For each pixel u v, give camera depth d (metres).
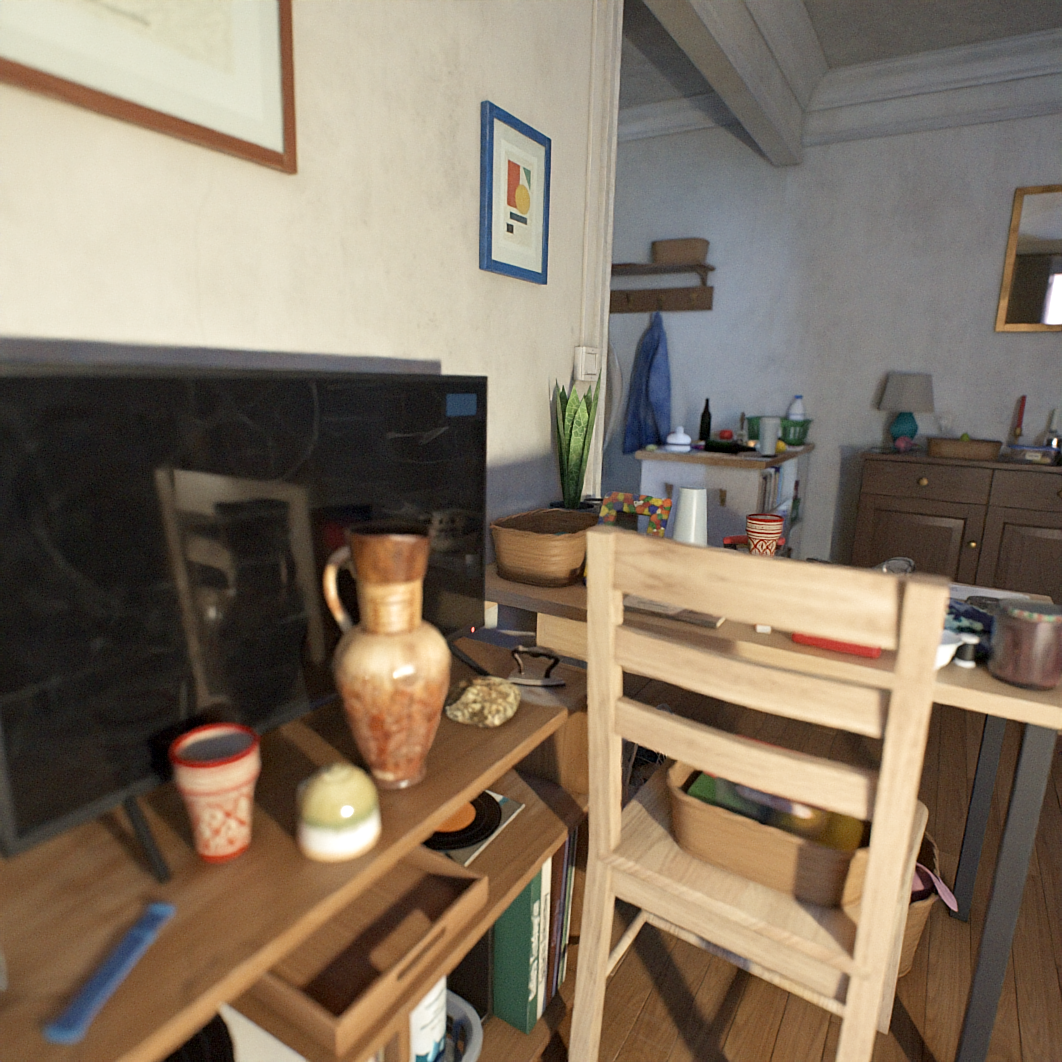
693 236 3.791
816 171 3.423
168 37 0.774
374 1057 0.780
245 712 0.789
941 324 3.256
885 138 3.248
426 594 1.047
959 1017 1.260
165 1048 0.502
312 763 0.855
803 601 0.746
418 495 1.001
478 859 1.013
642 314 4.017
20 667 0.582
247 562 0.765
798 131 3.372
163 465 0.668
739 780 0.847
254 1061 0.698
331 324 1.049
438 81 1.176
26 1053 0.478
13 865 0.661
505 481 1.523
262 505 0.772
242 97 0.861
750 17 2.533
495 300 1.402
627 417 4.000
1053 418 3.017
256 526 0.769
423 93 1.149
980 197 3.096
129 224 0.779
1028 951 1.413
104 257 0.761
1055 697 0.910
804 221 3.490
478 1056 1.095
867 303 3.404
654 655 0.882
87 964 0.553
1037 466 2.760
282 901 0.628
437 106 1.182
